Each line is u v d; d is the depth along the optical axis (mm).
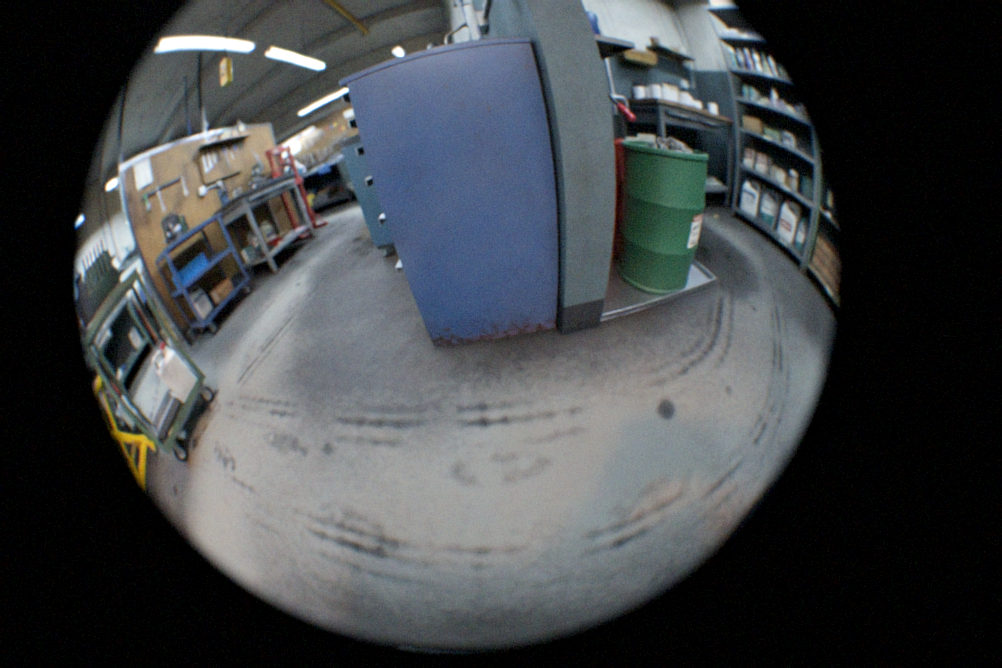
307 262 2013
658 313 706
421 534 315
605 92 389
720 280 685
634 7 764
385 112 473
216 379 814
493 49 389
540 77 433
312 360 901
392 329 996
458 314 781
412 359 832
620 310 751
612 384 559
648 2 641
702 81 956
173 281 1007
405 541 296
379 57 3537
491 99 458
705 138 1353
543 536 266
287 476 430
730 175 1060
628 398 502
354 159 1294
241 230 2054
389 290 1272
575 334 761
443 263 683
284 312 1310
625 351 635
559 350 725
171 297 1024
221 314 1535
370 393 724
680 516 137
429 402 666
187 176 1181
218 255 1465
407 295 1196
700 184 506
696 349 512
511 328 813
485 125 491
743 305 512
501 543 274
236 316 1424
